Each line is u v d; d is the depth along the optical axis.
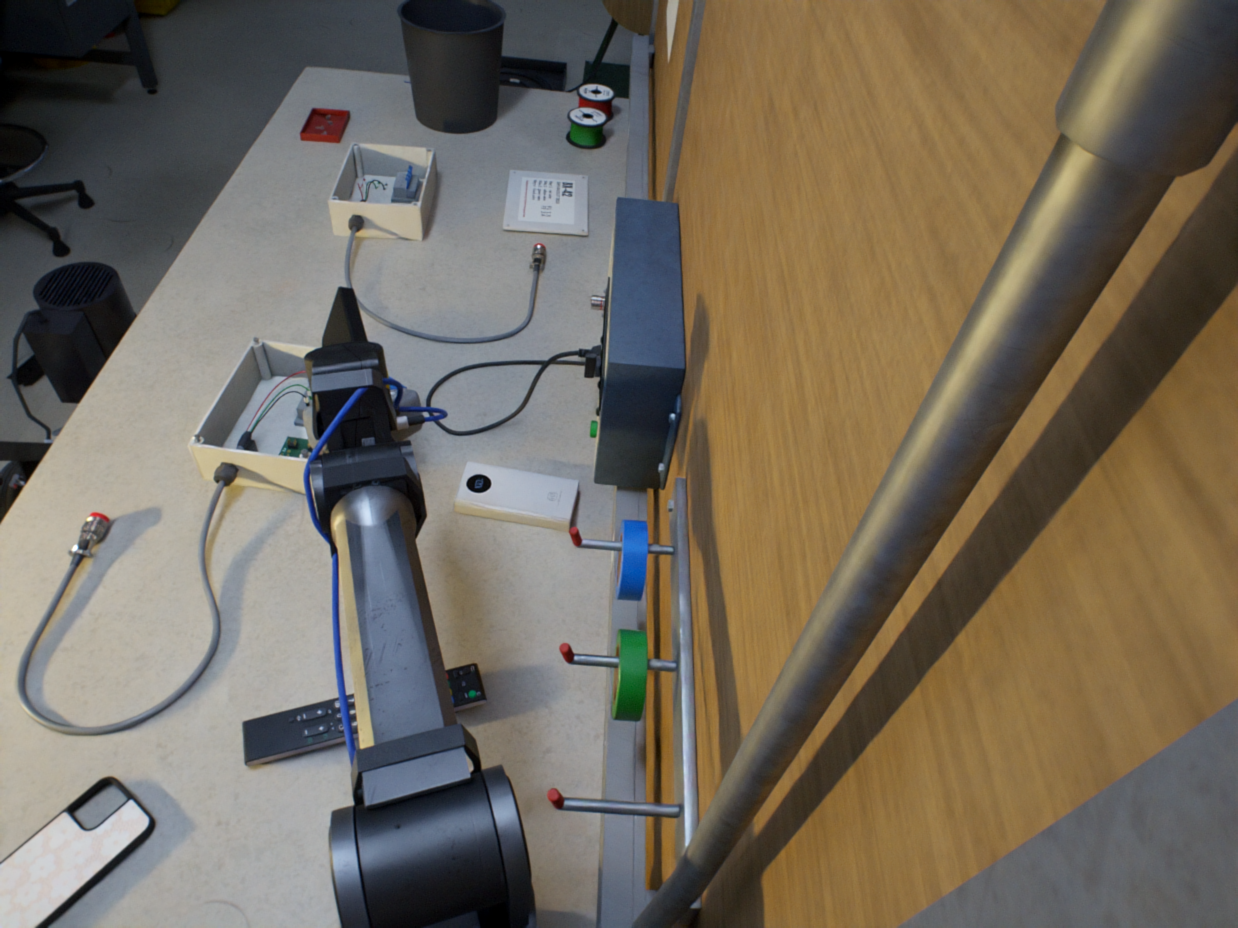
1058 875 0.133
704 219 0.698
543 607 0.944
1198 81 0.096
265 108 3.474
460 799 0.374
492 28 1.527
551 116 1.746
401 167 1.505
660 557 0.803
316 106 1.682
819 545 0.306
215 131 3.311
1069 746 0.148
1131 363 0.140
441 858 0.357
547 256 1.403
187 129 3.302
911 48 0.255
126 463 1.023
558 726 0.851
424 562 0.969
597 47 4.221
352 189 1.479
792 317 0.375
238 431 1.071
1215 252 0.123
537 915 0.731
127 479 1.007
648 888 0.681
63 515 0.963
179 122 3.334
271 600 0.916
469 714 0.850
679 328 0.765
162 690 0.834
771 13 0.483
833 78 0.340
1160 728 0.126
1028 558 0.167
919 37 0.249
